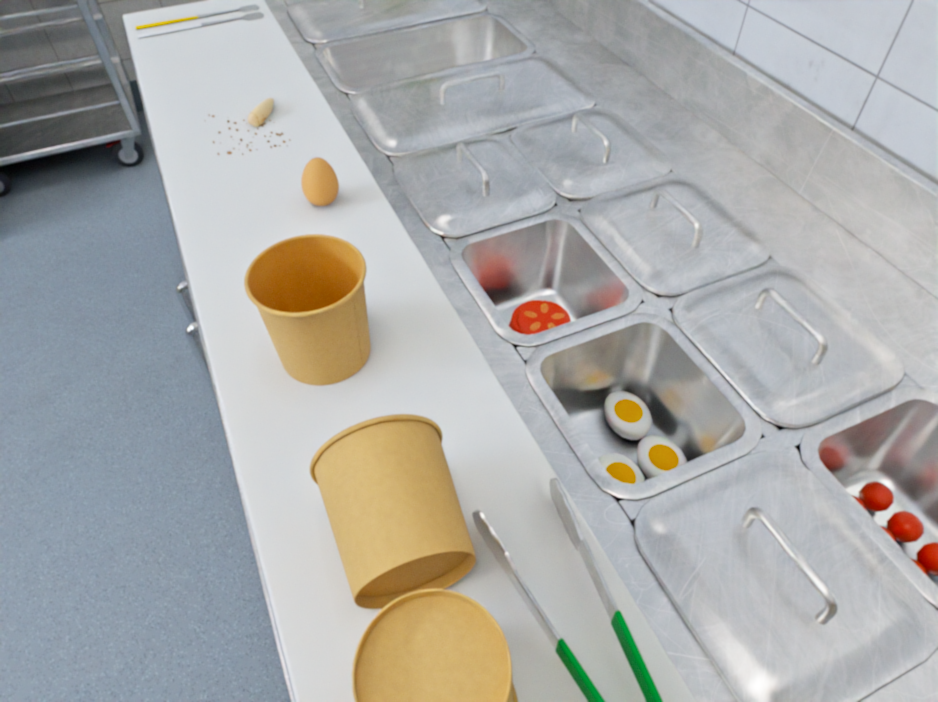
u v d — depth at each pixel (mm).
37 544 1416
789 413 568
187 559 1391
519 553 478
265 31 1057
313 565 473
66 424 1622
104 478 1521
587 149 832
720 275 683
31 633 1294
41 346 1792
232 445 542
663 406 669
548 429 565
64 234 2108
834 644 438
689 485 523
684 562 477
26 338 1812
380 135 864
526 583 463
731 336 621
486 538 474
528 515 497
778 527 463
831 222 747
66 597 1340
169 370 1732
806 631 444
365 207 750
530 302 763
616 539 499
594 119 879
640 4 933
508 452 534
